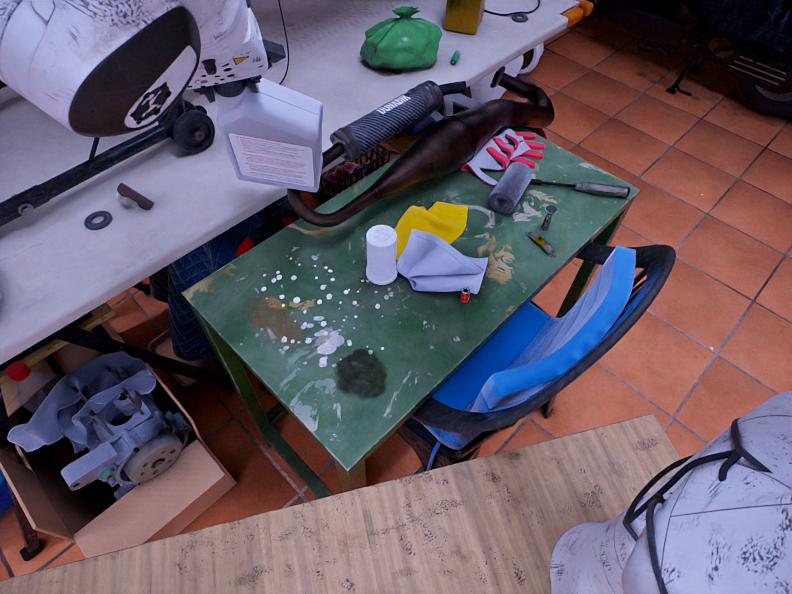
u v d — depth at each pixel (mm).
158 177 940
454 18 1265
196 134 944
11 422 1135
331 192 1868
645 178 2130
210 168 958
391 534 676
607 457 745
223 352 985
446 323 830
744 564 306
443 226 942
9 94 1088
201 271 1286
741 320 1704
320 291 864
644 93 2521
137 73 313
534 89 1292
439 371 777
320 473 1369
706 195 2074
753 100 2374
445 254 850
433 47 1153
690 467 399
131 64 309
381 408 738
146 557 653
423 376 771
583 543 602
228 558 655
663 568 332
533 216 984
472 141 1001
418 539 673
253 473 1363
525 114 1107
